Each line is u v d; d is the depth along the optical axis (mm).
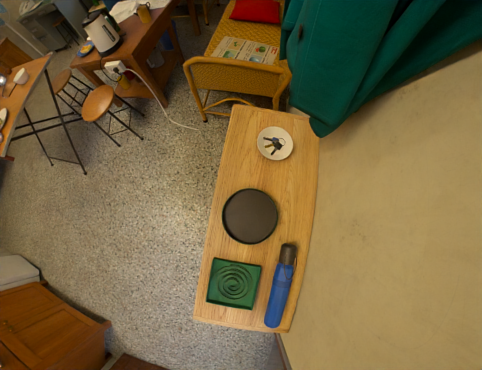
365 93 180
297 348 323
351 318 202
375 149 244
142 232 1106
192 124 1248
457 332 61
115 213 1134
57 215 1135
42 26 1118
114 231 1108
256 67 651
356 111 298
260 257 449
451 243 94
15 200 1172
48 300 809
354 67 142
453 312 71
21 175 1229
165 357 913
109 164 1208
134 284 1034
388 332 128
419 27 79
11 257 900
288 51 198
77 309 972
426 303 99
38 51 1440
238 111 531
